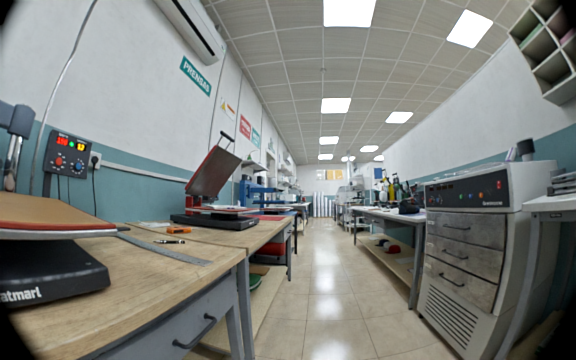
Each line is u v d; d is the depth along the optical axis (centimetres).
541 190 27.4
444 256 72.3
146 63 88.7
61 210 17.3
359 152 762.9
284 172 575.2
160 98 107.9
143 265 31.3
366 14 150.1
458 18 109.8
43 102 27.4
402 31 162.9
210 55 146.2
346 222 494.9
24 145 20.4
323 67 257.0
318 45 211.4
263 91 327.3
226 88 215.1
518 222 29.9
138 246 43.6
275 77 285.4
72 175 35.5
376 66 240.6
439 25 133.0
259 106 361.6
